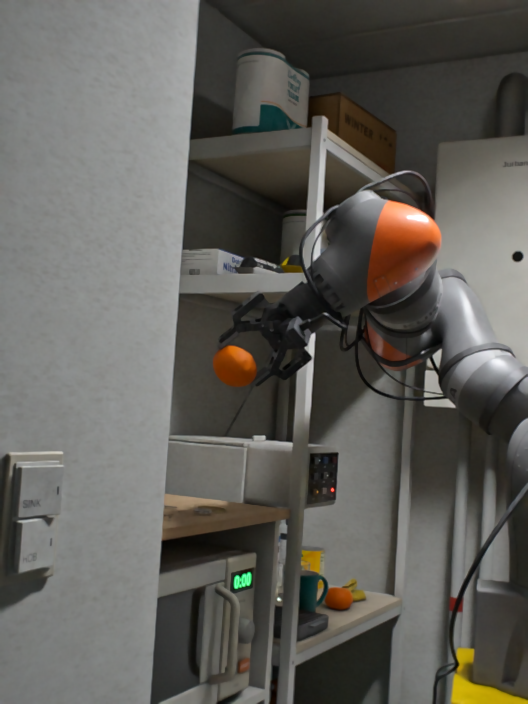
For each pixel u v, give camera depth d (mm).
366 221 1338
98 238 918
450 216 2169
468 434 2254
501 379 1540
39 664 857
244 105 1944
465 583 1312
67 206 876
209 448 1930
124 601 971
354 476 2476
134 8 961
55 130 858
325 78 2626
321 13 2203
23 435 831
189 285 1938
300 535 1772
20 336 824
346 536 2472
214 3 2186
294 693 2505
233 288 1884
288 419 2587
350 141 2142
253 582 1638
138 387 984
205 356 2215
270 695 2539
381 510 2430
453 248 2159
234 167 2121
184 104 1048
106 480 939
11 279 813
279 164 2070
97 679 934
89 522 917
